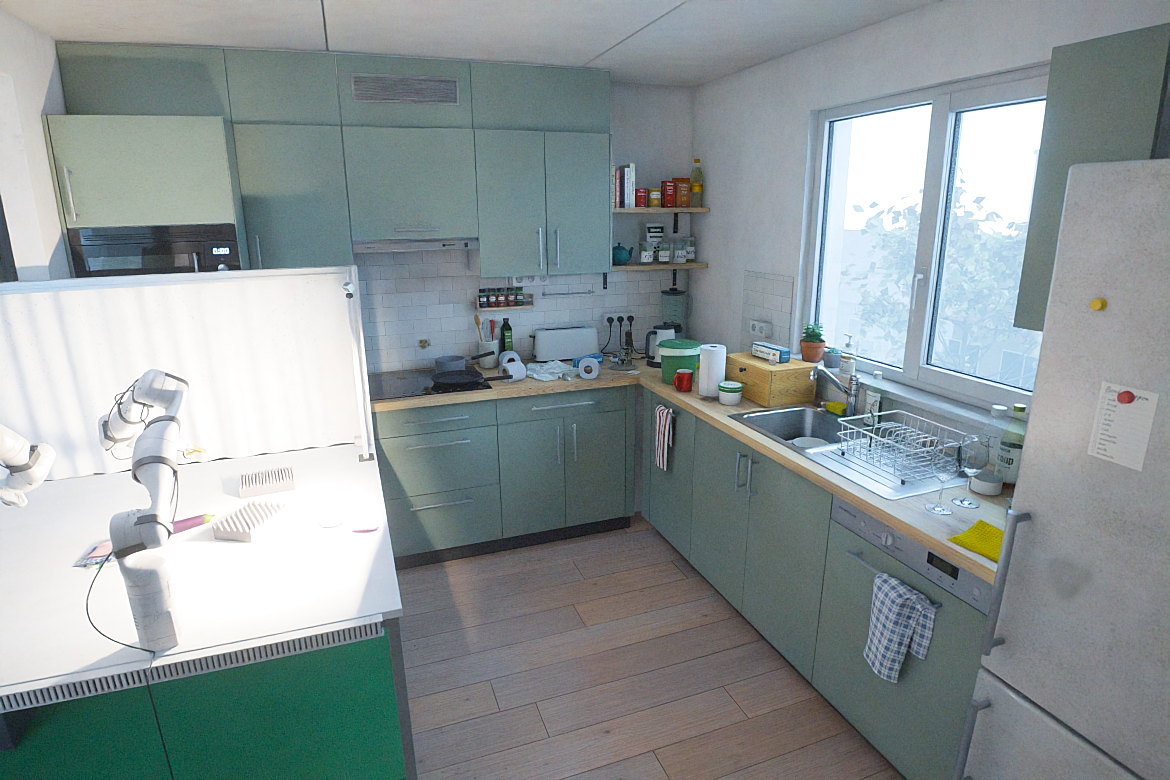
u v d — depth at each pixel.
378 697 2.038
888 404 2.525
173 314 2.356
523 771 2.021
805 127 2.827
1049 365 1.276
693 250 3.786
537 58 2.949
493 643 2.648
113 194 2.364
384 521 2.016
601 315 3.815
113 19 2.178
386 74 2.821
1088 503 1.226
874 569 1.850
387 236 2.969
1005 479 1.915
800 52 2.802
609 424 3.365
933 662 1.720
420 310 3.437
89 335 2.281
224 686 2.077
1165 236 1.057
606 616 2.824
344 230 2.897
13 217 2.129
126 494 2.211
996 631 1.446
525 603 2.925
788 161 2.962
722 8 2.231
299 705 1.999
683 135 3.729
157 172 2.398
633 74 3.311
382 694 2.051
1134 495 1.144
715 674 2.453
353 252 2.935
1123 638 1.180
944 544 1.608
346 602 1.588
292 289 2.491
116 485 2.287
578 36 2.586
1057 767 1.323
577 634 2.703
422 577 3.141
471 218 3.083
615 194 3.461
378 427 2.942
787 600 2.341
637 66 3.130
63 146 2.271
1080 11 1.703
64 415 2.304
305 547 1.855
